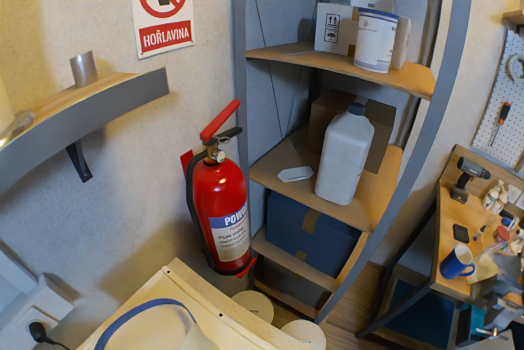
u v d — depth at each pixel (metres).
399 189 0.475
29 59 0.174
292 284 1.166
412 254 1.260
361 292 1.378
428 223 1.088
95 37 0.253
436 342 0.849
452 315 0.952
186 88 0.470
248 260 0.712
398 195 0.484
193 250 0.732
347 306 1.307
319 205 0.679
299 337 0.916
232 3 0.455
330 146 0.581
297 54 0.513
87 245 0.376
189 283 0.577
